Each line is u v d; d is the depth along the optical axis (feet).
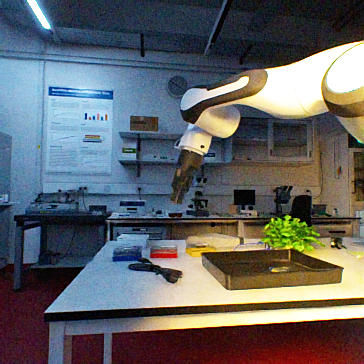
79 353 5.004
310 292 1.983
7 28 10.709
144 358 4.864
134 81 11.305
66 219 8.385
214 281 2.227
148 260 2.780
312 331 5.887
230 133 2.272
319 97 1.444
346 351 5.125
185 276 2.361
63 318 1.621
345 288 2.075
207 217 9.193
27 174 10.551
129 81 11.276
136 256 2.921
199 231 11.133
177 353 5.027
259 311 1.865
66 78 10.930
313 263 2.545
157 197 11.207
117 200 10.977
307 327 6.068
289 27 12.414
